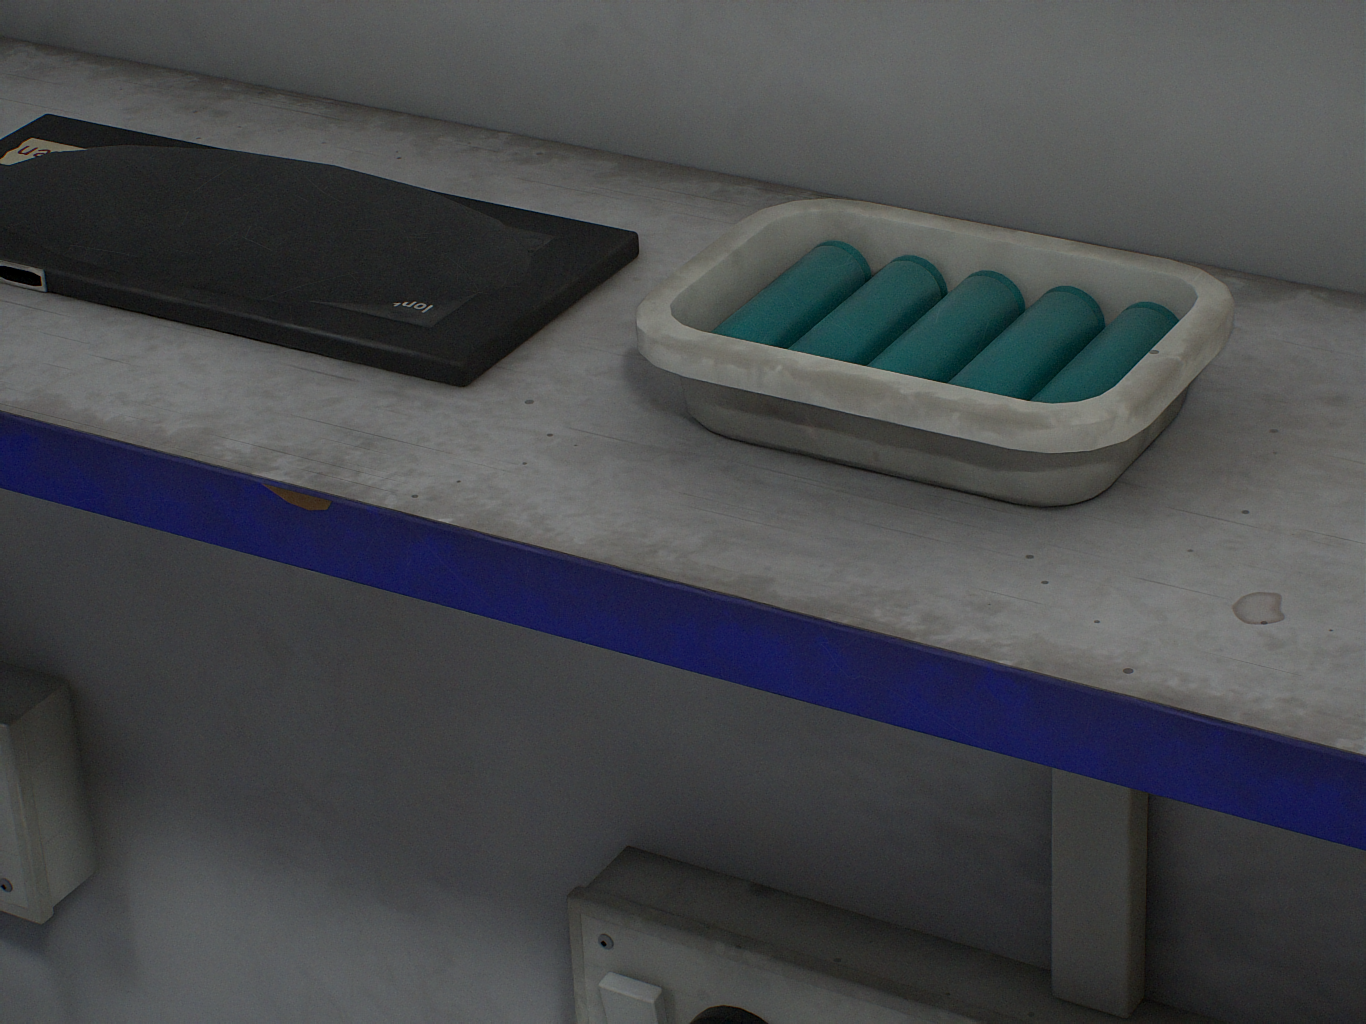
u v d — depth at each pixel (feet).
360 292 2.959
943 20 3.023
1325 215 2.919
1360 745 2.341
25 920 4.253
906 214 2.875
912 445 2.655
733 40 3.144
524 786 3.709
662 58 3.193
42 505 3.899
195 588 3.832
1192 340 2.652
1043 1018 3.382
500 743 3.698
